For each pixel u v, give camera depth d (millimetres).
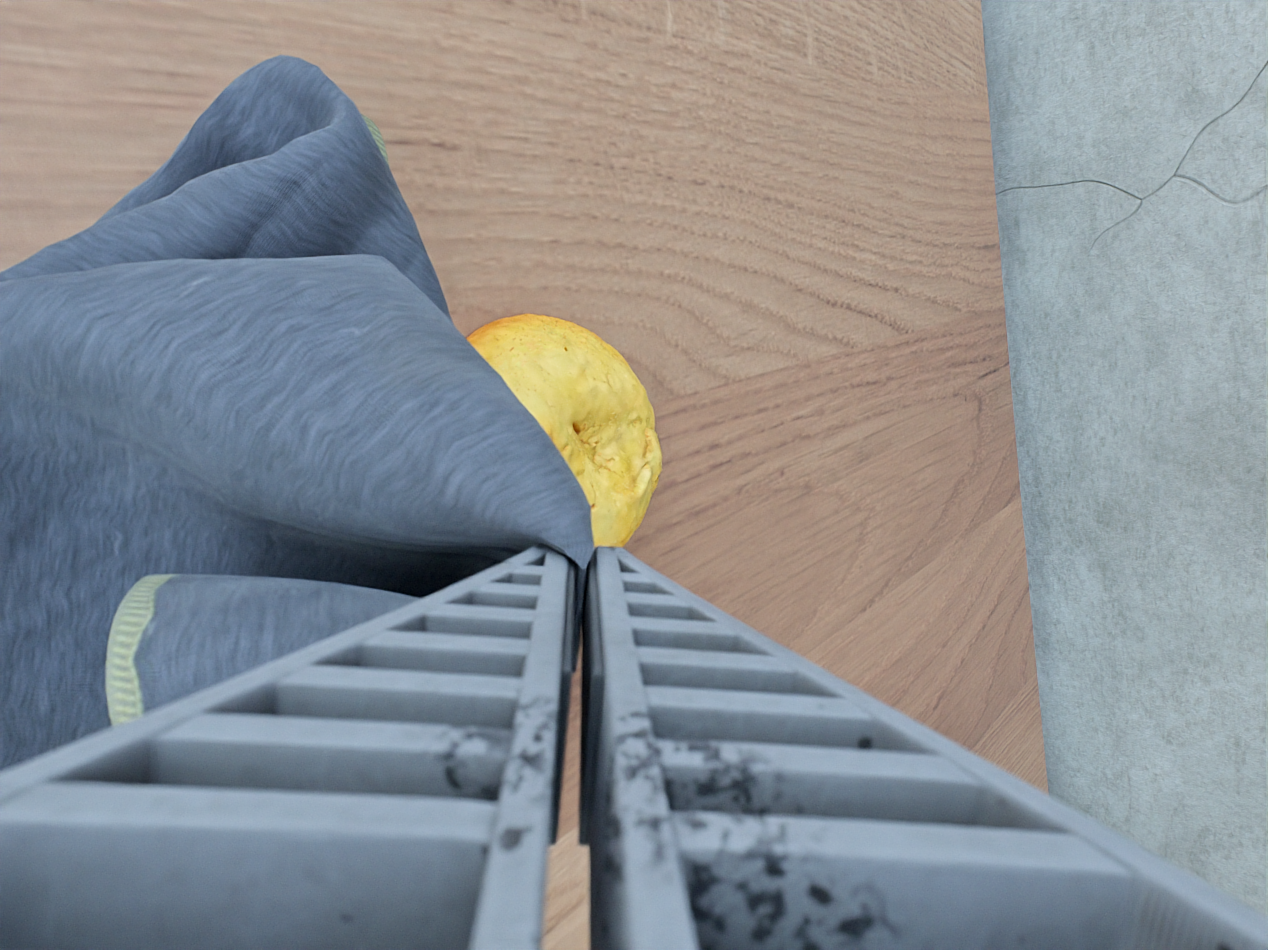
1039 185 495
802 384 322
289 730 50
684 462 271
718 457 284
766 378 304
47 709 144
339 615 110
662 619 81
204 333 119
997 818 51
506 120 218
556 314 231
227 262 130
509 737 52
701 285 277
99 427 134
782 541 312
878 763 53
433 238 202
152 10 158
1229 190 431
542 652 68
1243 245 433
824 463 334
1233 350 448
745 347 295
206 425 119
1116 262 477
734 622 82
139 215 145
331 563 167
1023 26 479
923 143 396
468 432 109
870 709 62
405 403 112
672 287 266
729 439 288
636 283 254
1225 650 490
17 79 144
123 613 110
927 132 399
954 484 424
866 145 356
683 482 270
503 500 104
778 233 309
